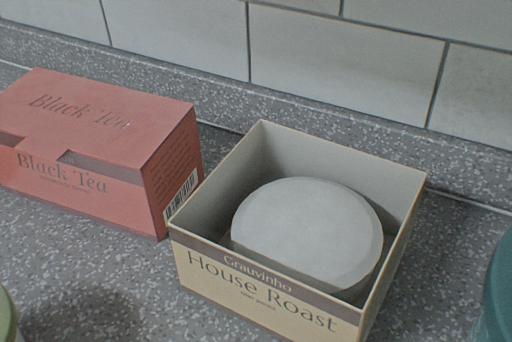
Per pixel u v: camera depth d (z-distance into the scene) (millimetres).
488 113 353
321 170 371
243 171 373
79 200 382
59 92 391
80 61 513
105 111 371
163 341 320
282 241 314
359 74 380
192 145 388
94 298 344
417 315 328
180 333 323
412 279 348
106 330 326
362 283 315
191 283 332
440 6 321
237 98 444
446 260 359
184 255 313
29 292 349
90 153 337
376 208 366
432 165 393
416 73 358
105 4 457
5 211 406
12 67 567
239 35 409
